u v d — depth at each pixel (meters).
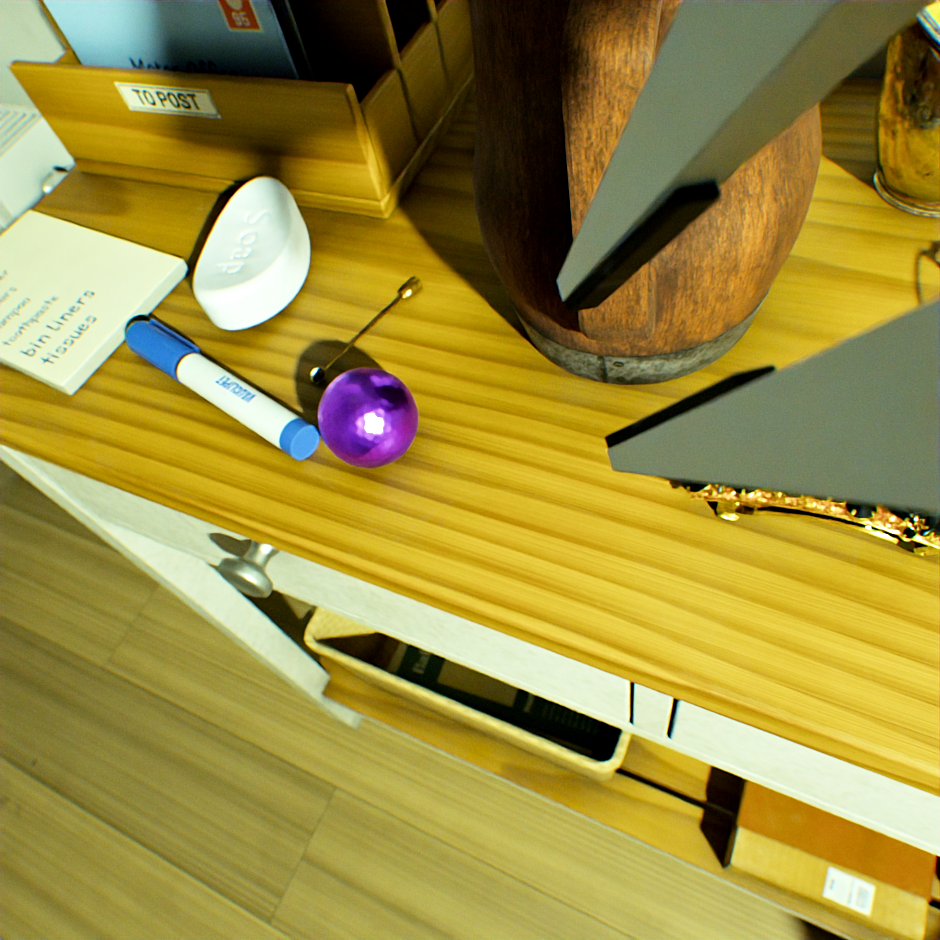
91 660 1.265
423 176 0.430
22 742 1.210
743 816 0.740
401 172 0.414
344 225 0.421
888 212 0.345
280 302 0.383
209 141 0.423
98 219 0.475
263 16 0.359
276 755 1.115
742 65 0.066
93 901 1.057
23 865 1.104
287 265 0.380
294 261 0.386
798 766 0.330
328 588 0.433
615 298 0.229
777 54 0.062
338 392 0.298
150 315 0.414
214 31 0.379
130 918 1.035
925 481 0.059
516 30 0.213
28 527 1.451
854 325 0.316
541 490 0.304
